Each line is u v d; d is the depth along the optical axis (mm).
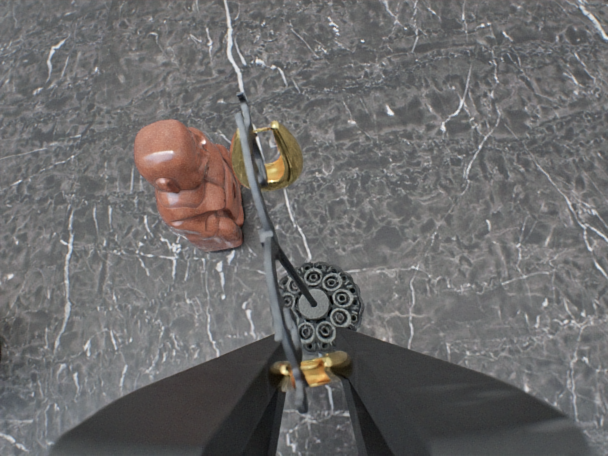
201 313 161
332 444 141
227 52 200
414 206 164
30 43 222
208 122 189
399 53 188
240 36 202
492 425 55
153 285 167
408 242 160
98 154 191
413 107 178
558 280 148
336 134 178
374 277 157
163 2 217
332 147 177
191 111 192
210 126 188
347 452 140
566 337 142
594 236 152
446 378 74
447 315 150
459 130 172
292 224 168
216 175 151
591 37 179
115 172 186
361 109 181
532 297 148
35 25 226
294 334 84
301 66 192
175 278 167
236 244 164
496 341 145
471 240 157
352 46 192
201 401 69
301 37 197
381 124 177
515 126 170
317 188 172
